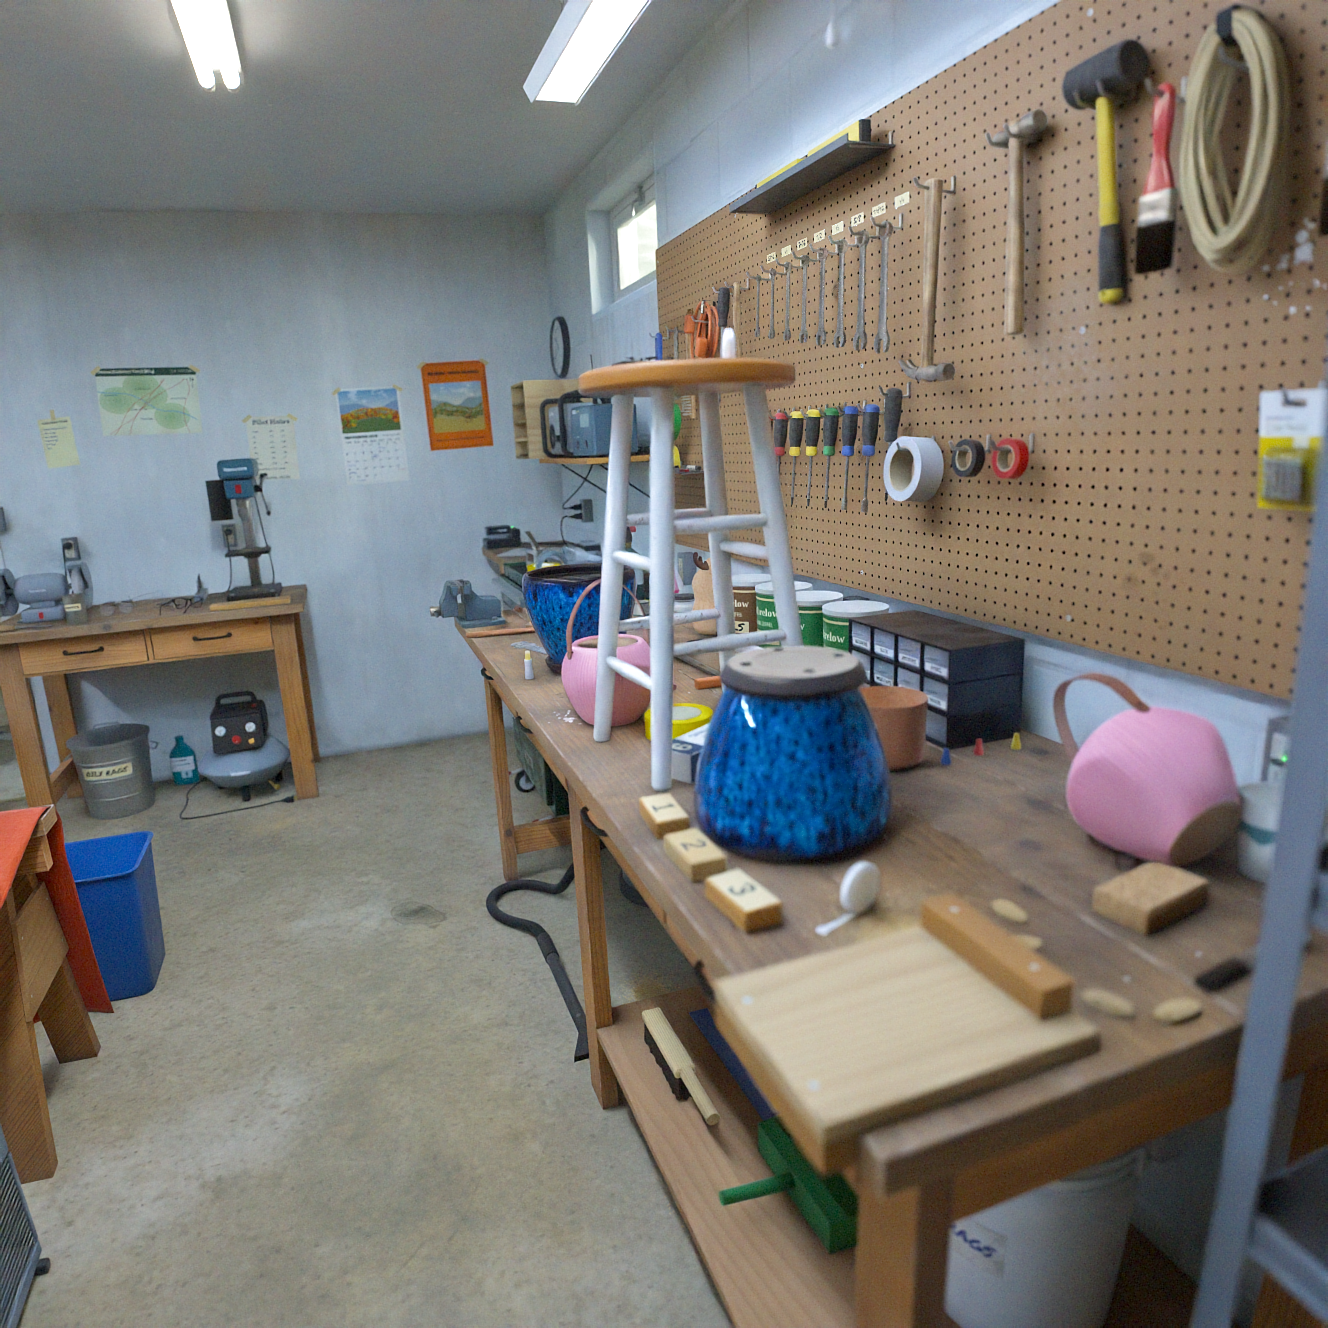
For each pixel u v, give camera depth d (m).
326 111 2.693
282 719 4.208
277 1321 1.442
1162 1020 0.748
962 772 1.330
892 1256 0.763
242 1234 1.619
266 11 2.040
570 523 4.351
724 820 1.094
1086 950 0.859
